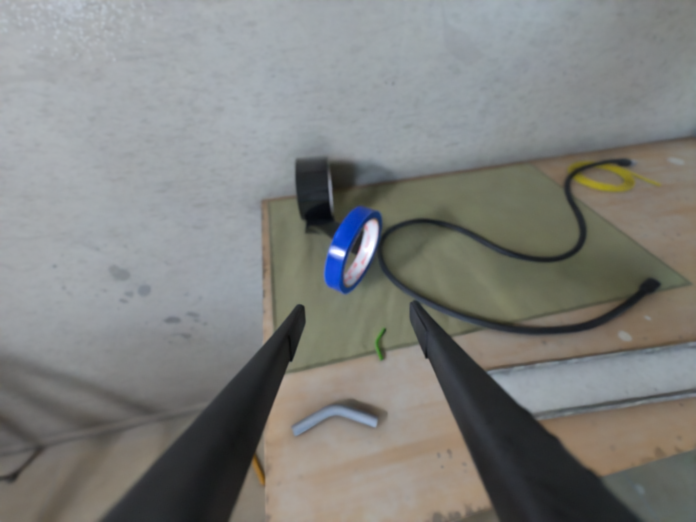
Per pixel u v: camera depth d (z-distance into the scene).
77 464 0.926
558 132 0.522
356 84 0.400
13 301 0.533
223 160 0.435
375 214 0.310
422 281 0.356
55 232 0.458
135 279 0.555
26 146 0.372
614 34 0.425
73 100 0.349
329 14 0.343
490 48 0.404
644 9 0.410
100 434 0.979
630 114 0.527
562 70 0.446
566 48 0.425
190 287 0.599
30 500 0.867
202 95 0.373
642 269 0.356
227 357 0.811
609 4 0.396
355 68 0.387
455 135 0.485
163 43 0.330
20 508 0.855
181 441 0.069
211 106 0.383
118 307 0.596
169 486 0.058
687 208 0.435
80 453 0.946
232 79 0.367
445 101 0.442
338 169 0.484
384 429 0.247
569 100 0.483
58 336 0.619
